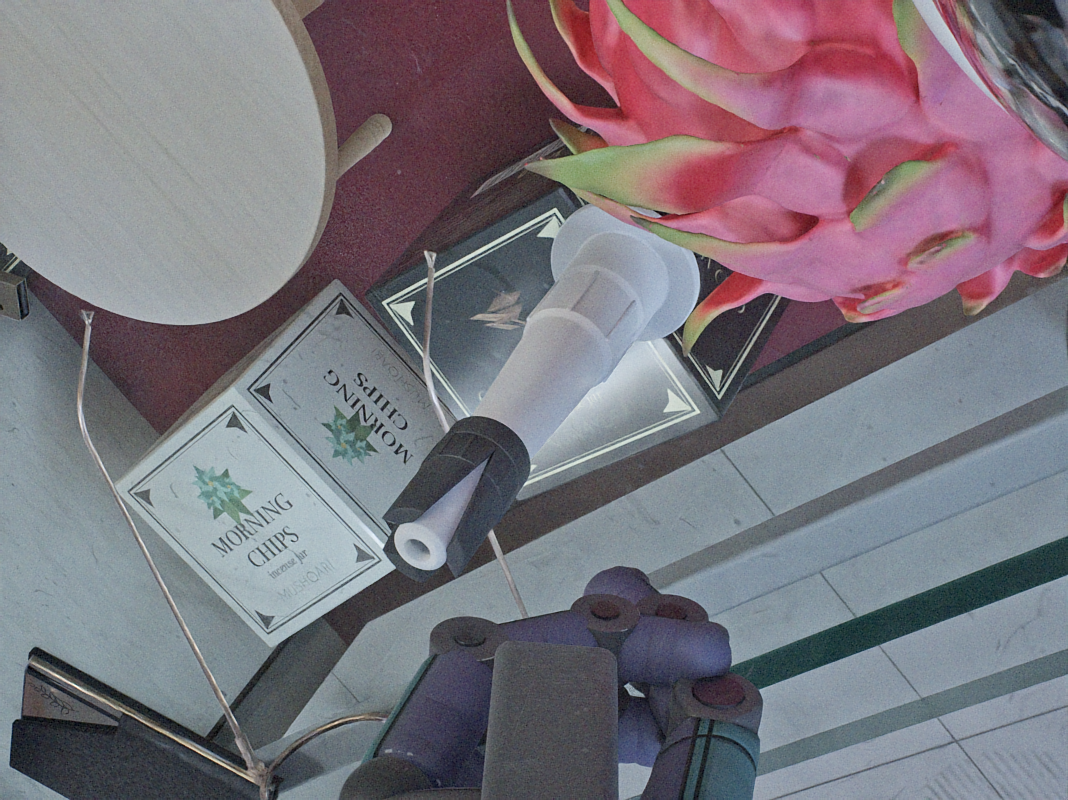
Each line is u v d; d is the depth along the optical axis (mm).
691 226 294
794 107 263
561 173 265
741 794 245
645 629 267
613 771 190
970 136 271
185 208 352
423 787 231
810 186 275
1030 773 1622
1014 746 1612
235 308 362
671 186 268
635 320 390
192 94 336
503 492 341
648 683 270
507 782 186
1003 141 274
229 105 334
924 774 1676
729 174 268
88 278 374
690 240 273
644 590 289
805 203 278
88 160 356
